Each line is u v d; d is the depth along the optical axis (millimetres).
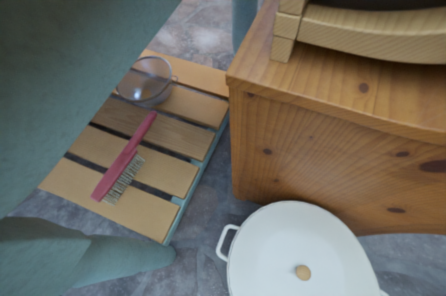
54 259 221
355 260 432
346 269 423
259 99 258
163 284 695
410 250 712
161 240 566
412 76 220
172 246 742
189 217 777
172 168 646
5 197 163
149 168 649
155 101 685
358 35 181
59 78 163
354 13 185
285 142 320
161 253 555
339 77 224
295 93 218
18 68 144
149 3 220
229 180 828
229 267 439
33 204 820
